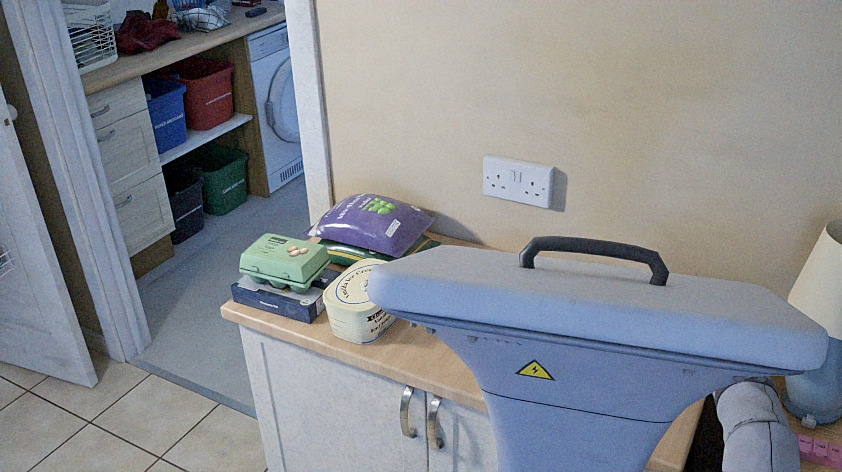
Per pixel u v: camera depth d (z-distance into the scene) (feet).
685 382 1.674
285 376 4.942
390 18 4.820
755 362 1.494
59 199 7.901
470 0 4.484
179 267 10.687
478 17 4.511
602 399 1.822
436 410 4.197
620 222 4.691
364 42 5.009
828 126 3.815
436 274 1.707
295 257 4.543
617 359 1.646
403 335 4.433
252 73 11.446
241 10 11.744
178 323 9.509
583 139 4.548
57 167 7.530
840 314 3.656
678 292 1.810
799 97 3.820
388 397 4.503
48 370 8.581
